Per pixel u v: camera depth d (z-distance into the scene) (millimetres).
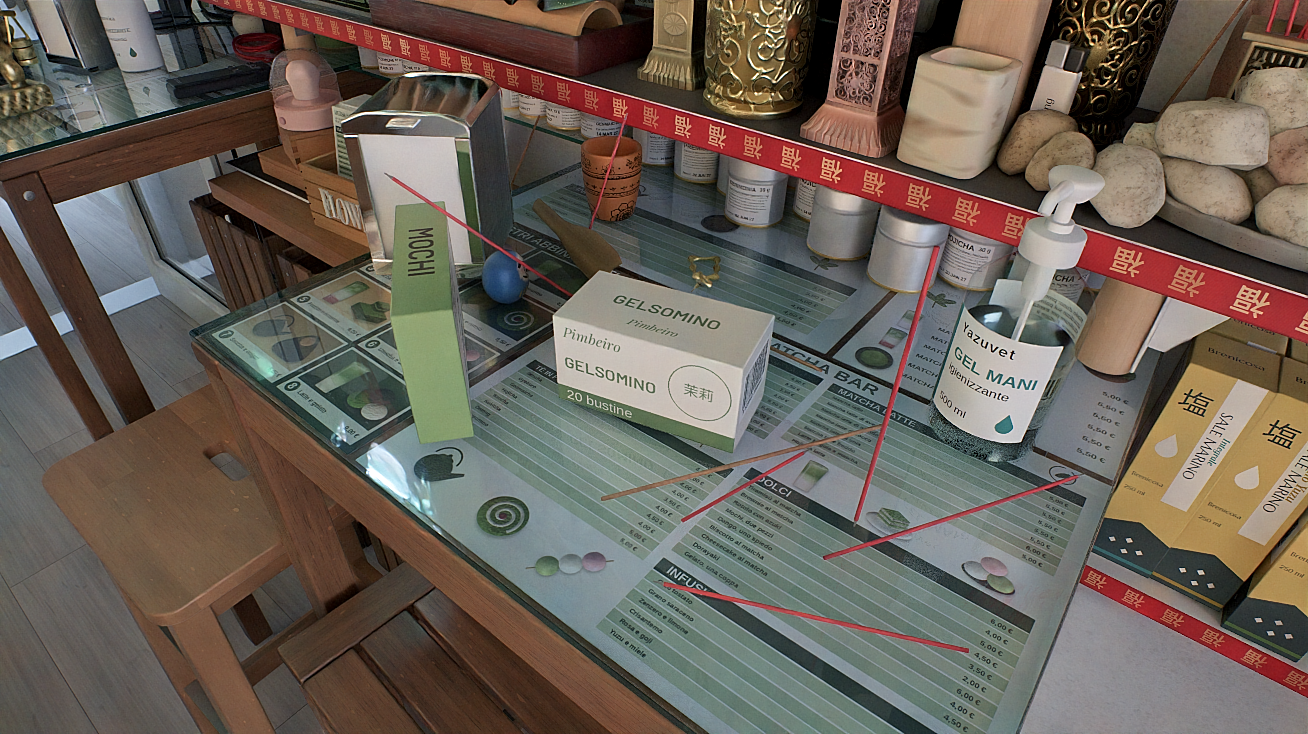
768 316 477
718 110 575
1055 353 414
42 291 2540
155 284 2584
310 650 701
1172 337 523
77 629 1502
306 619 1334
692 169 804
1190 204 424
